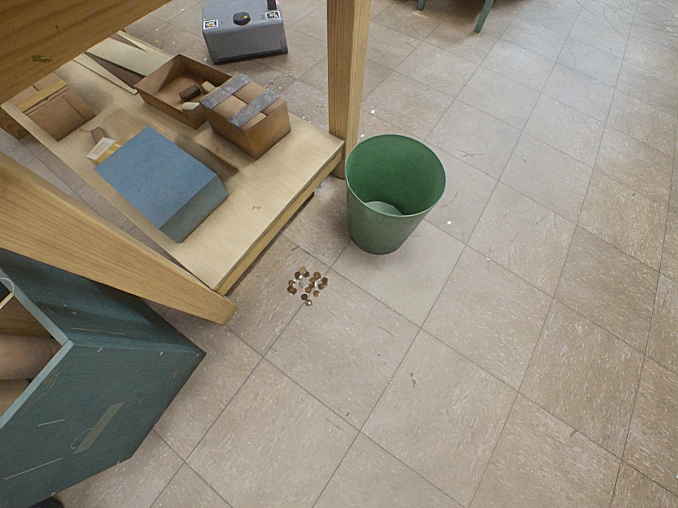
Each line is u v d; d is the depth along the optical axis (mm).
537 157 992
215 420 647
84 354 347
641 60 1284
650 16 1484
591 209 903
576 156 1000
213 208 663
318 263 815
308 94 1106
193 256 622
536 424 645
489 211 893
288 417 653
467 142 1013
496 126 1052
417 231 860
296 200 732
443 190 597
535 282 796
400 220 585
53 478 401
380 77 1156
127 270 356
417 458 619
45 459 367
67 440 391
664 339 726
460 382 687
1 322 358
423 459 618
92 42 208
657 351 713
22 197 214
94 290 559
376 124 1040
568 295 780
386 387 683
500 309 763
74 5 186
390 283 793
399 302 771
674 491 579
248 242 638
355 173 720
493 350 718
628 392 671
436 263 818
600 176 963
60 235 257
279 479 599
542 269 812
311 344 724
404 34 1300
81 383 365
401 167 739
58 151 750
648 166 990
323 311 760
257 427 643
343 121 706
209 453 618
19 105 677
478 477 601
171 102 825
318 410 661
